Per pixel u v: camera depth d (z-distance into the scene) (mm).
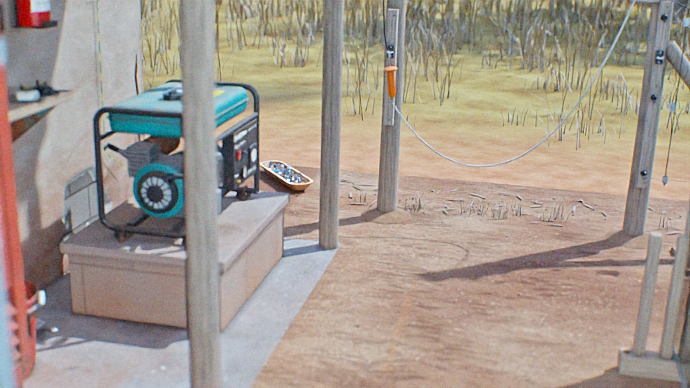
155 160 3155
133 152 3114
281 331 3033
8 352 1340
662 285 3528
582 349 2966
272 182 4780
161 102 3053
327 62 3562
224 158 3230
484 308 3270
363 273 3566
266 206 3476
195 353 2335
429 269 3628
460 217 4291
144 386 2643
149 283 3005
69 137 3393
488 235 4046
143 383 2661
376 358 2865
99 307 3080
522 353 2930
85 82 3473
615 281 3554
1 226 2239
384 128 4114
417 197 4584
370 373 2769
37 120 2780
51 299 3224
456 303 3307
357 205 4427
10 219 2270
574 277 3583
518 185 4856
